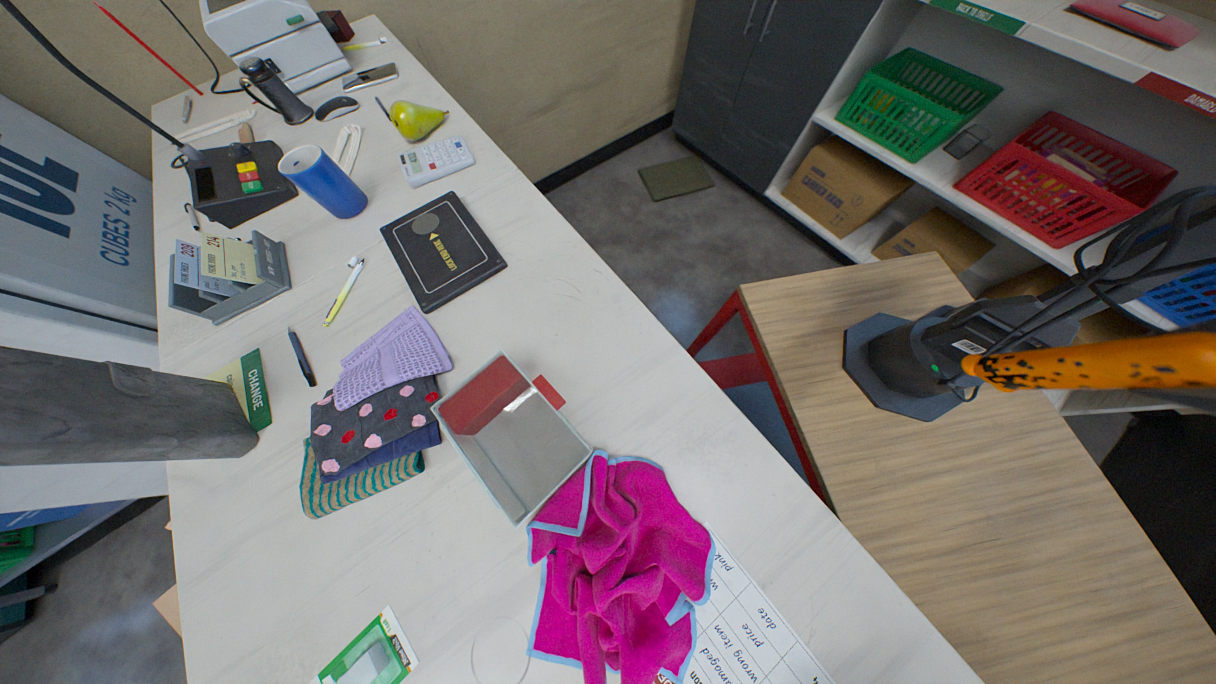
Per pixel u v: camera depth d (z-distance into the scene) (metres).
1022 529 0.388
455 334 0.404
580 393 0.362
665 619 0.259
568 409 0.356
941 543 0.389
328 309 0.433
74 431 0.230
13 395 0.219
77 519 0.999
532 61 1.179
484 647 0.275
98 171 0.676
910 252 1.218
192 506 0.338
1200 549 0.735
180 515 0.335
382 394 0.332
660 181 1.710
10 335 0.457
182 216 0.539
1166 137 0.766
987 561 0.378
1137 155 0.791
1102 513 0.388
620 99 1.559
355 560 0.308
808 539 0.292
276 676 0.274
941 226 1.172
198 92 0.708
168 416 0.301
